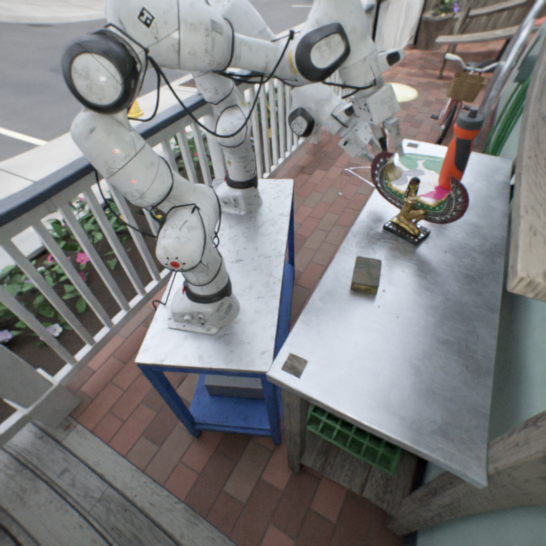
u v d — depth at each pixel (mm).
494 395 789
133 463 1326
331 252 2124
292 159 3008
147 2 507
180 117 1553
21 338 1796
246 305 1010
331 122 917
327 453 1119
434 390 618
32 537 1216
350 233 948
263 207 1366
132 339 1749
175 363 888
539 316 689
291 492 1224
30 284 1754
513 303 871
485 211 983
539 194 320
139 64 521
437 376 637
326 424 1158
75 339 1773
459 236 912
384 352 680
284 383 648
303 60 607
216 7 848
